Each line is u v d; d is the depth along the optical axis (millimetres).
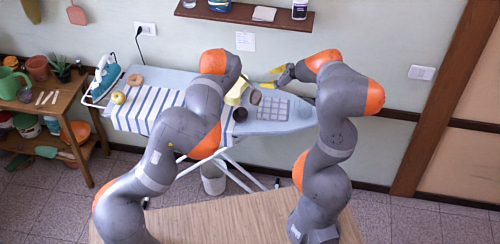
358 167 2920
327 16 2156
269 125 2265
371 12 2099
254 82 2468
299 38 2276
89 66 2679
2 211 2896
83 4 2361
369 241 2816
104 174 3101
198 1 2180
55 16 2453
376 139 2704
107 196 1616
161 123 1487
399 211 2962
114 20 2401
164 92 2400
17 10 2470
